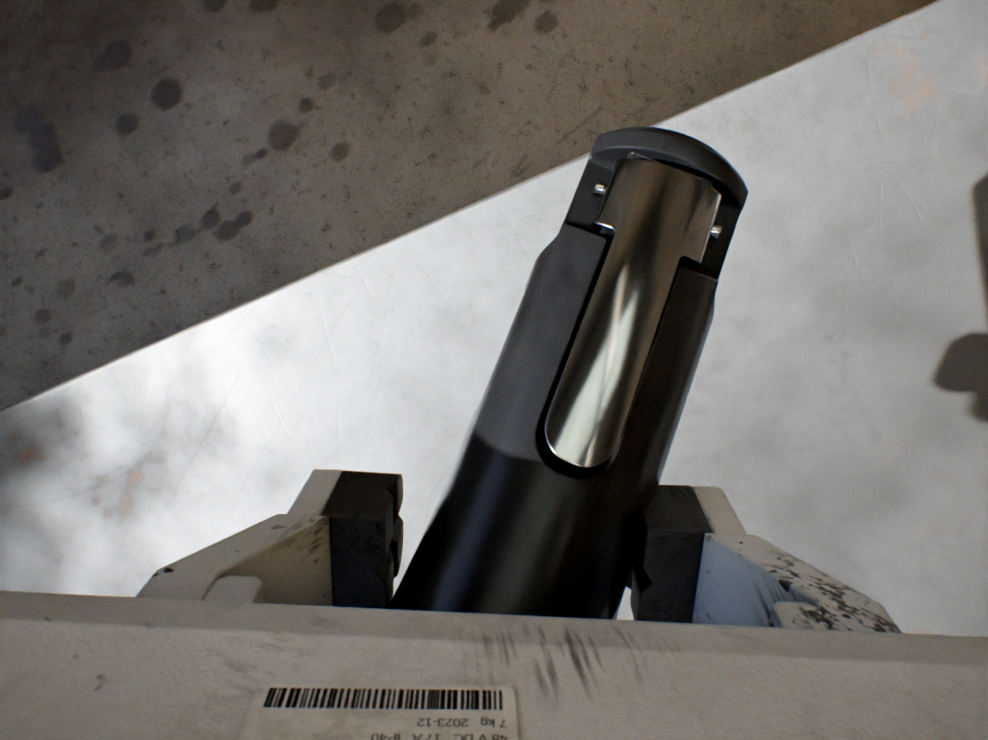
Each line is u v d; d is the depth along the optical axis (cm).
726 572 10.2
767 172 21.9
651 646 6.9
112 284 111.7
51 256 112.1
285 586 10.1
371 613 7.3
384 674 6.4
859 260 21.9
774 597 9.5
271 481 24.1
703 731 5.9
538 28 103.1
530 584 10.0
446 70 104.7
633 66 102.4
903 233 21.7
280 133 107.3
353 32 105.3
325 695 6.1
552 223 22.6
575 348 10.6
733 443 22.7
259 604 7.4
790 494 22.6
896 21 21.3
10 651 6.5
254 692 6.2
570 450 10.0
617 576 10.7
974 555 22.3
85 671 6.3
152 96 108.5
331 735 5.7
